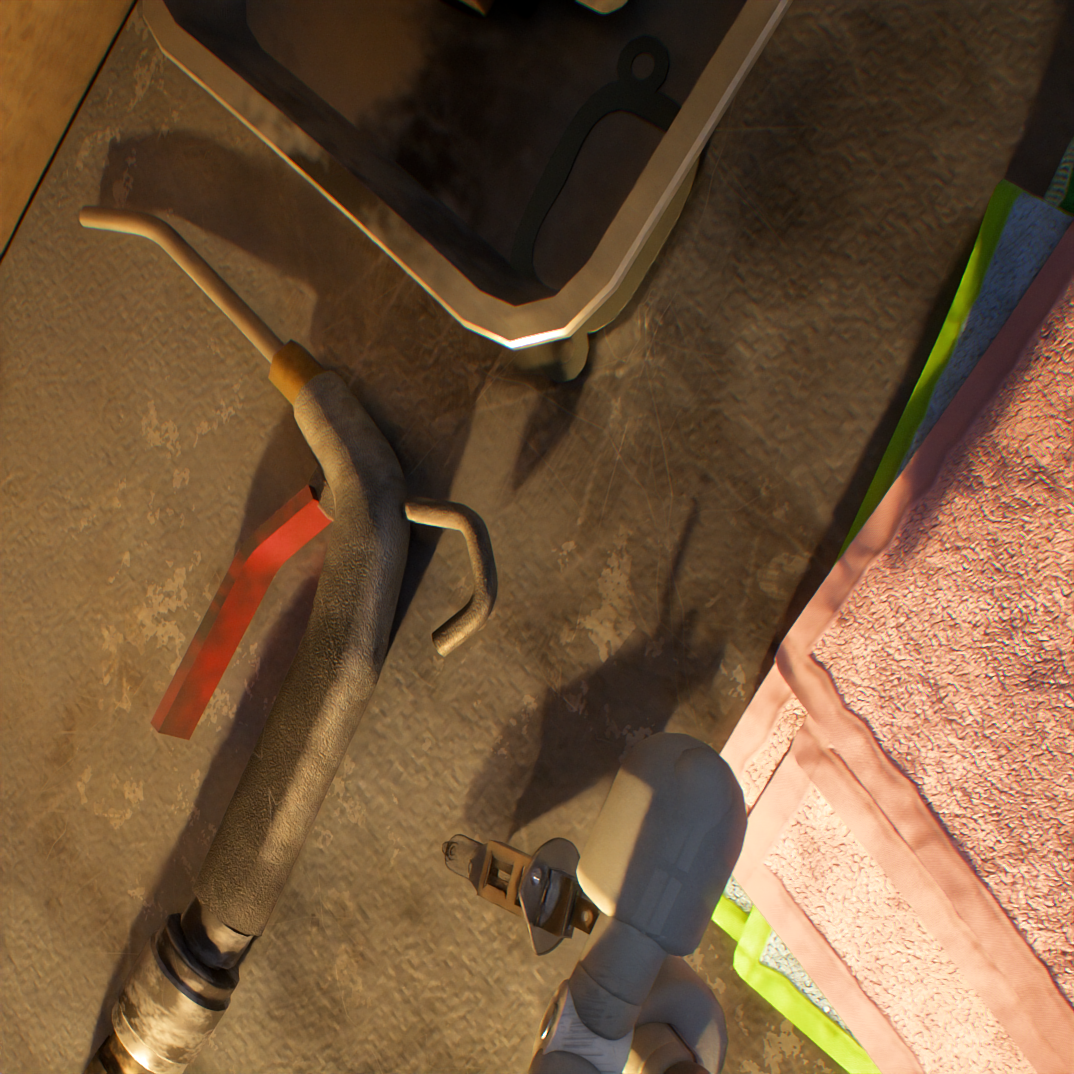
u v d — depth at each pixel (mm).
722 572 352
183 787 446
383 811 407
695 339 355
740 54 316
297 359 407
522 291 365
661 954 240
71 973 471
